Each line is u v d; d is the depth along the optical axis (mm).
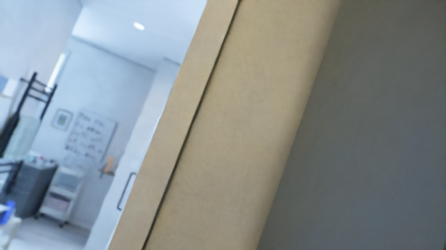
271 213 689
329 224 456
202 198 736
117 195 3904
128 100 4930
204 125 748
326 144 561
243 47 777
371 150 426
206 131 748
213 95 757
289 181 660
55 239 3944
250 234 748
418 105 371
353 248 386
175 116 725
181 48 3548
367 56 538
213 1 758
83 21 3915
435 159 317
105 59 4917
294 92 791
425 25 416
